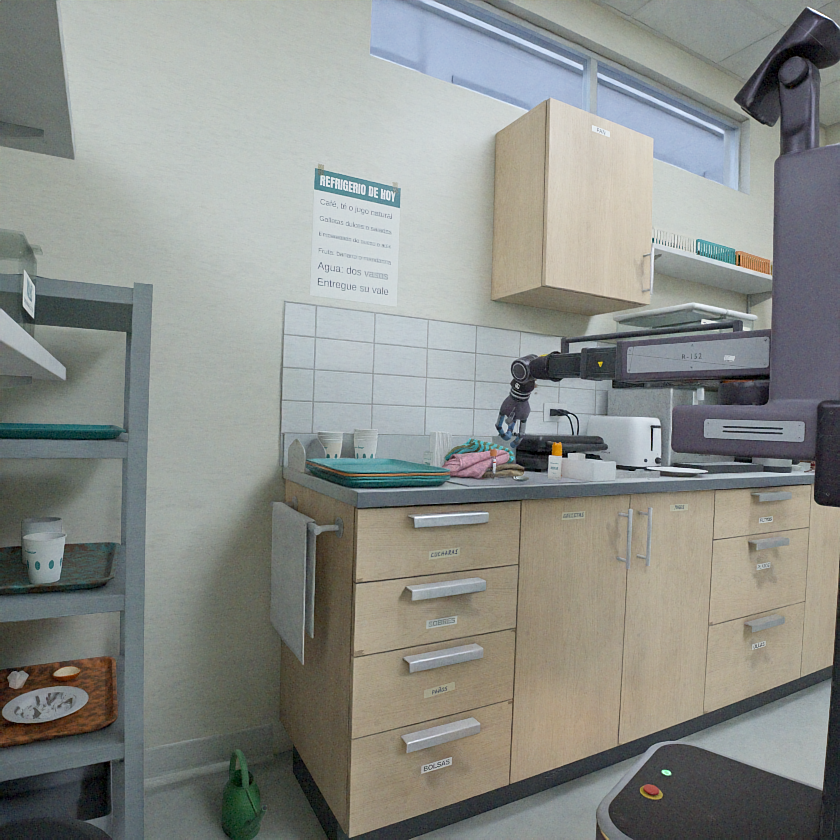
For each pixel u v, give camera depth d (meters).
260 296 1.716
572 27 2.281
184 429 1.622
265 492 1.737
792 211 0.943
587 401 2.350
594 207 1.947
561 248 1.880
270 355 1.735
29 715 1.147
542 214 1.868
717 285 2.714
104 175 1.507
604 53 2.415
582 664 1.591
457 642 1.389
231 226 1.670
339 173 1.824
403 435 1.949
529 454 1.867
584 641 1.592
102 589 1.109
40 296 1.021
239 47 1.664
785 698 2.215
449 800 1.390
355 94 1.843
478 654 1.379
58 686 1.250
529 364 1.586
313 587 1.348
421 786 1.351
